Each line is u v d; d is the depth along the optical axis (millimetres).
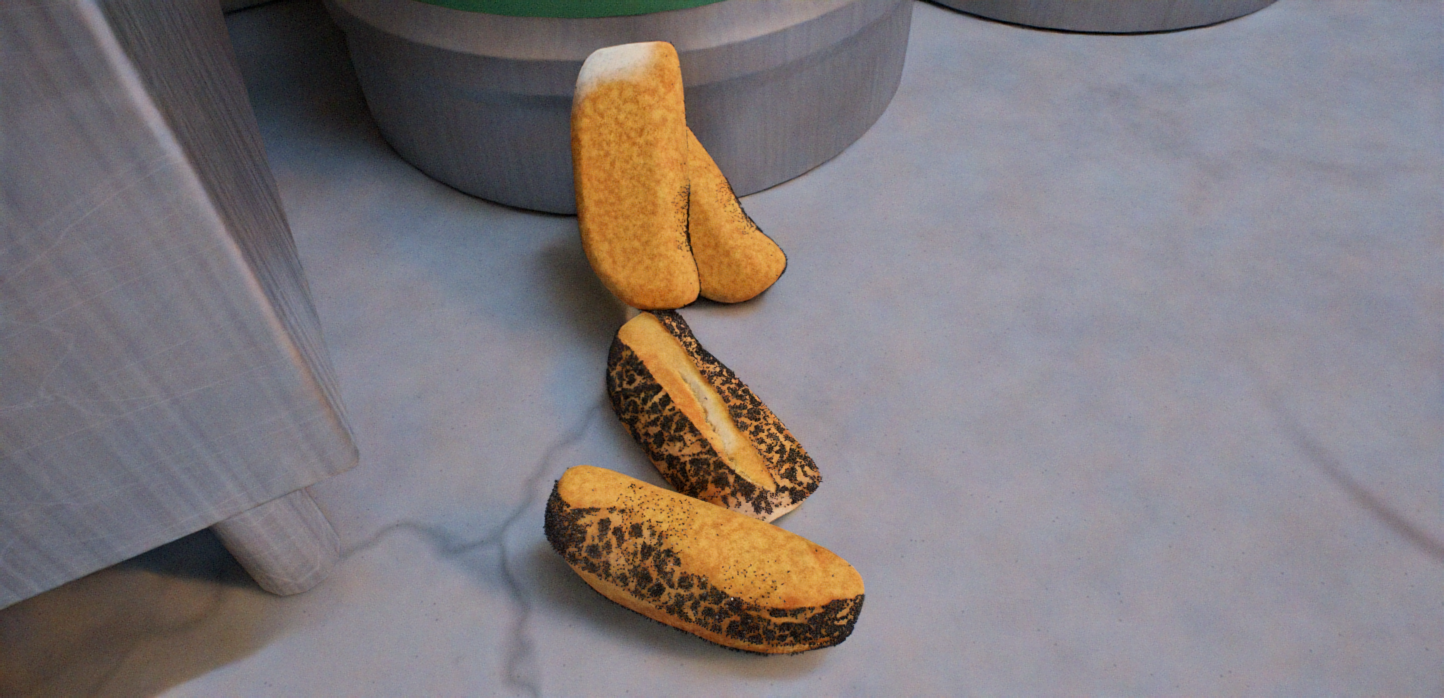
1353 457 389
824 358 440
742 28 440
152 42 213
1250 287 461
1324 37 618
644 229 400
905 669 335
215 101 289
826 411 418
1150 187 518
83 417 225
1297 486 381
